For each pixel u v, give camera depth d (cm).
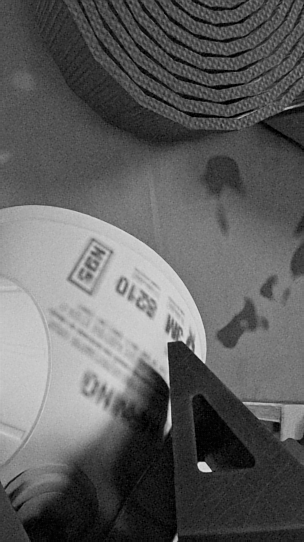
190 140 17.1
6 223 13.9
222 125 13.5
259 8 13.7
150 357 12.9
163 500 12.4
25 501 11.3
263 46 13.6
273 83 14.3
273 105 14.0
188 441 10.2
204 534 8.8
